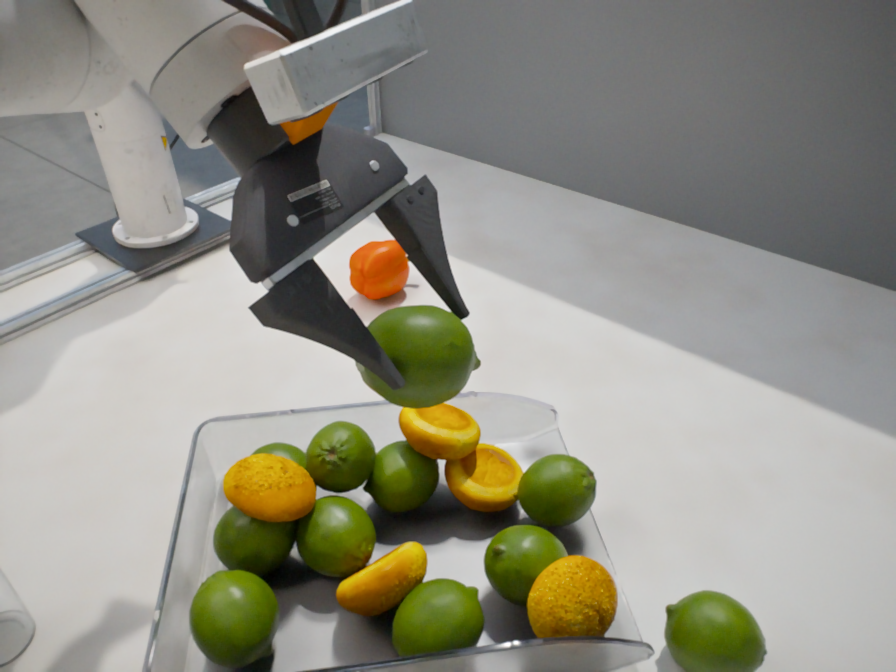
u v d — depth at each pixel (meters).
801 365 0.779
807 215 0.936
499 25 1.109
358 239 1.032
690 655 0.461
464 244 1.017
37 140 3.961
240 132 0.314
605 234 1.042
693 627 0.462
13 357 0.797
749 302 0.887
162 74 0.300
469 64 1.185
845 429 0.693
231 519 0.523
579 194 1.161
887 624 0.518
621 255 0.989
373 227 1.064
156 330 0.841
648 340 0.820
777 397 0.734
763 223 0.982
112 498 0.624
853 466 0.652
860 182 0.872
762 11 0.850
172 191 0.956
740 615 0.463
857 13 0.786
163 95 0.307
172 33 0.292
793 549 0.575
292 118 0.261
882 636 0.510
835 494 0.624
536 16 1.058
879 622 0.520
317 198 0.329
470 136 1.263
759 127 0.921
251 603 0.471
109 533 0.592
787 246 0.975
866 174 0.863
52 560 0.569
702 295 0.901
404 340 0.352
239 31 0.298
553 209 1.114
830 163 0.885
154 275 0.949
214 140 0.326
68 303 0.866
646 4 0.940
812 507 0.612
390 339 0.354
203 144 0.347
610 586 0.482
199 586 0.490
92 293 0.888
